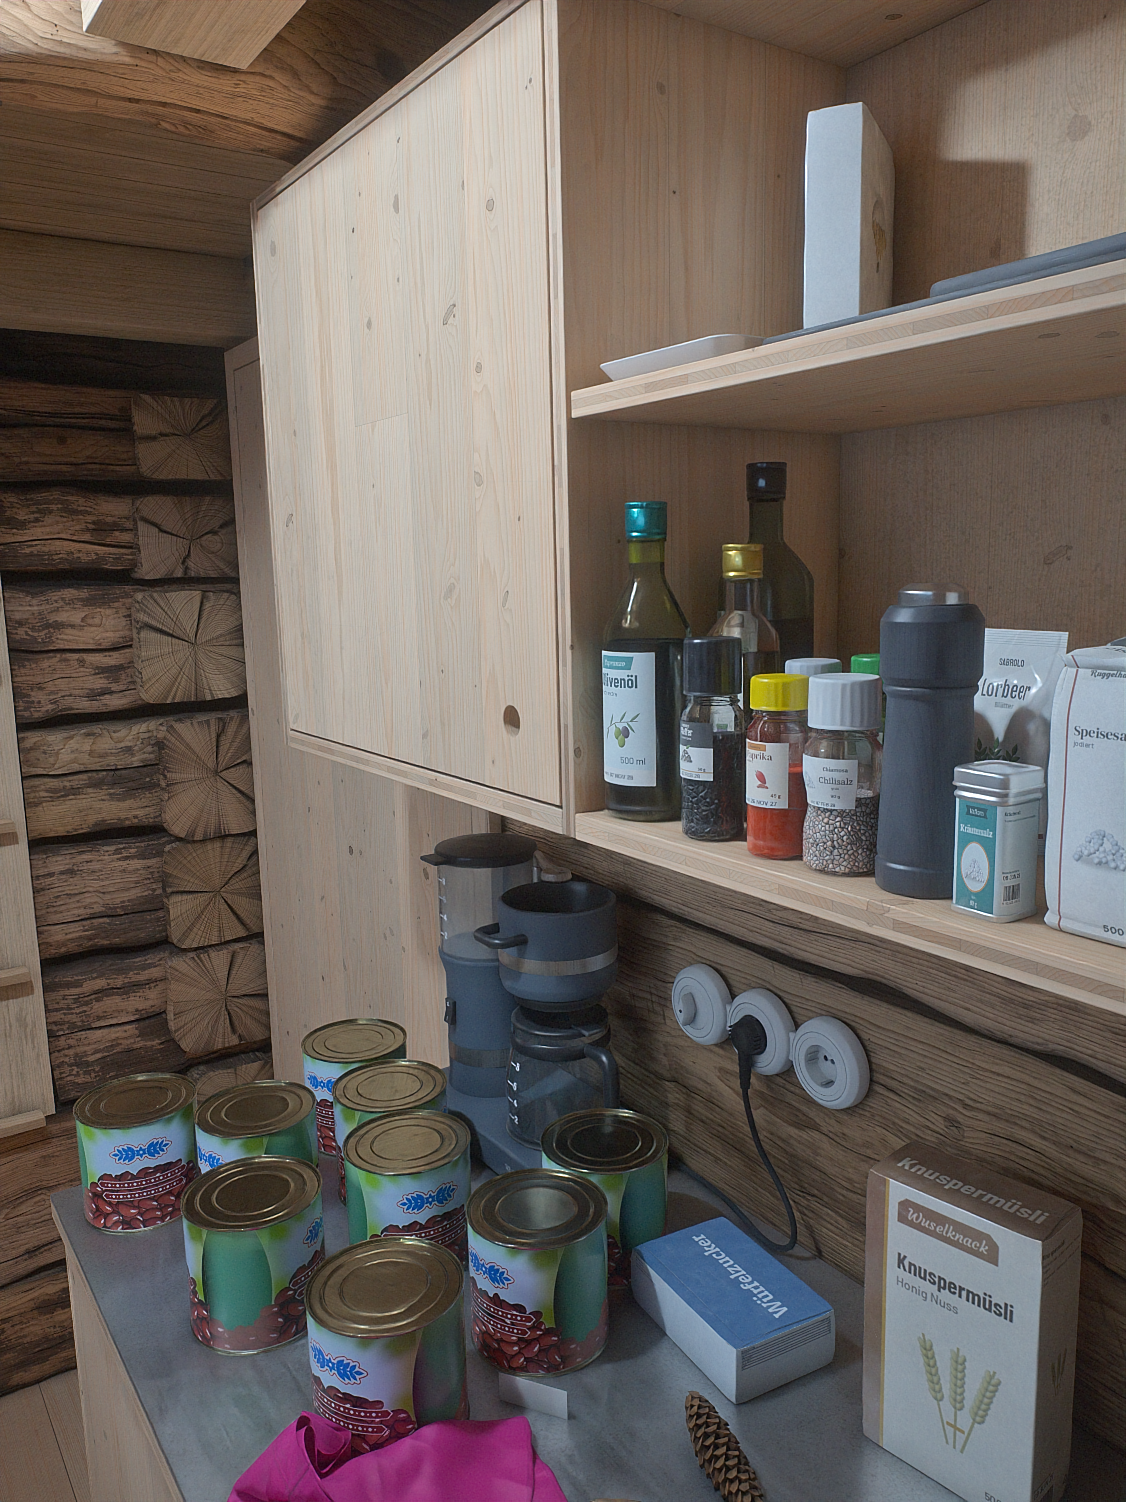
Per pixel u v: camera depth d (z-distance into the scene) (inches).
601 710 34.48
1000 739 28.64
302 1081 90.75
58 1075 88.32
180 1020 91.90
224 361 89.74
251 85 40.82
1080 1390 35.87
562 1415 36.61
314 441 47.36
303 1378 38.73
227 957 93.50
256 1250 39.38
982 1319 31.88
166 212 72.96
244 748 91.94
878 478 37.67
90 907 88.46
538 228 32.53
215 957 92.93
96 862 88.31
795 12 33.01
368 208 41.04
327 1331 34.04
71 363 83.89
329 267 44.29
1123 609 31.28
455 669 39.49
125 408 84.53
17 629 83.44
